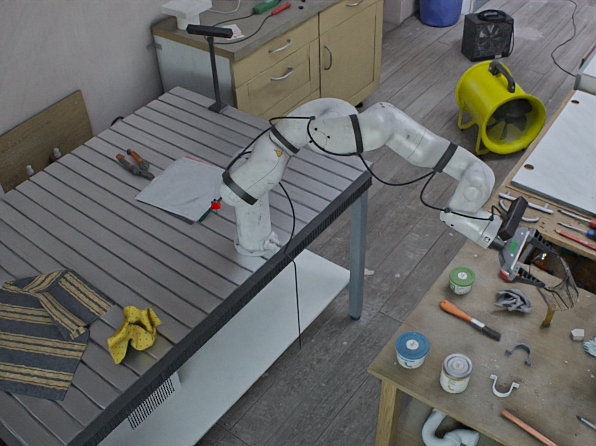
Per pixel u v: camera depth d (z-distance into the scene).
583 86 2.468
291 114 1.523
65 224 1.917
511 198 1.962
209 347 2.258
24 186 2.063
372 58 3.550
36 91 2.383
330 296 2.432
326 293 2.444
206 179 2.060
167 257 1.802
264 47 2.698
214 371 2.180
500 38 4.328
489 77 3.376
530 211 1.930
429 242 2.975
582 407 1.495
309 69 3.065
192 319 1.631
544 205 1.950
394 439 1.897
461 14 4.902
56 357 1.532
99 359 1.534
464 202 1.395
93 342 1.589
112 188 2.043
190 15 2.610
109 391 1.464
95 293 1.695
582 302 1.751
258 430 2.256
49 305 1.633
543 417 1.480
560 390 1.536
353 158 2.137
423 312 1.744
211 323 1.624
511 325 1.700
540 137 2.222
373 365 1.616
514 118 3.320
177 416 2.043
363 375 2.430
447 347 1.652
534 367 1.593
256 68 2.711
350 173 2.077
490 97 3.280
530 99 3.204
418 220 3.092
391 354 1.641
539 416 1.483
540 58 4.347
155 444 1.963
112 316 1.639
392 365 1.615
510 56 4.364
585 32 4.688
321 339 2.565
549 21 4.828
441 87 4.037
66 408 1.425
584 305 1.743
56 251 1.826
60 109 2.496
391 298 2.722
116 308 1.660
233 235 1.866
